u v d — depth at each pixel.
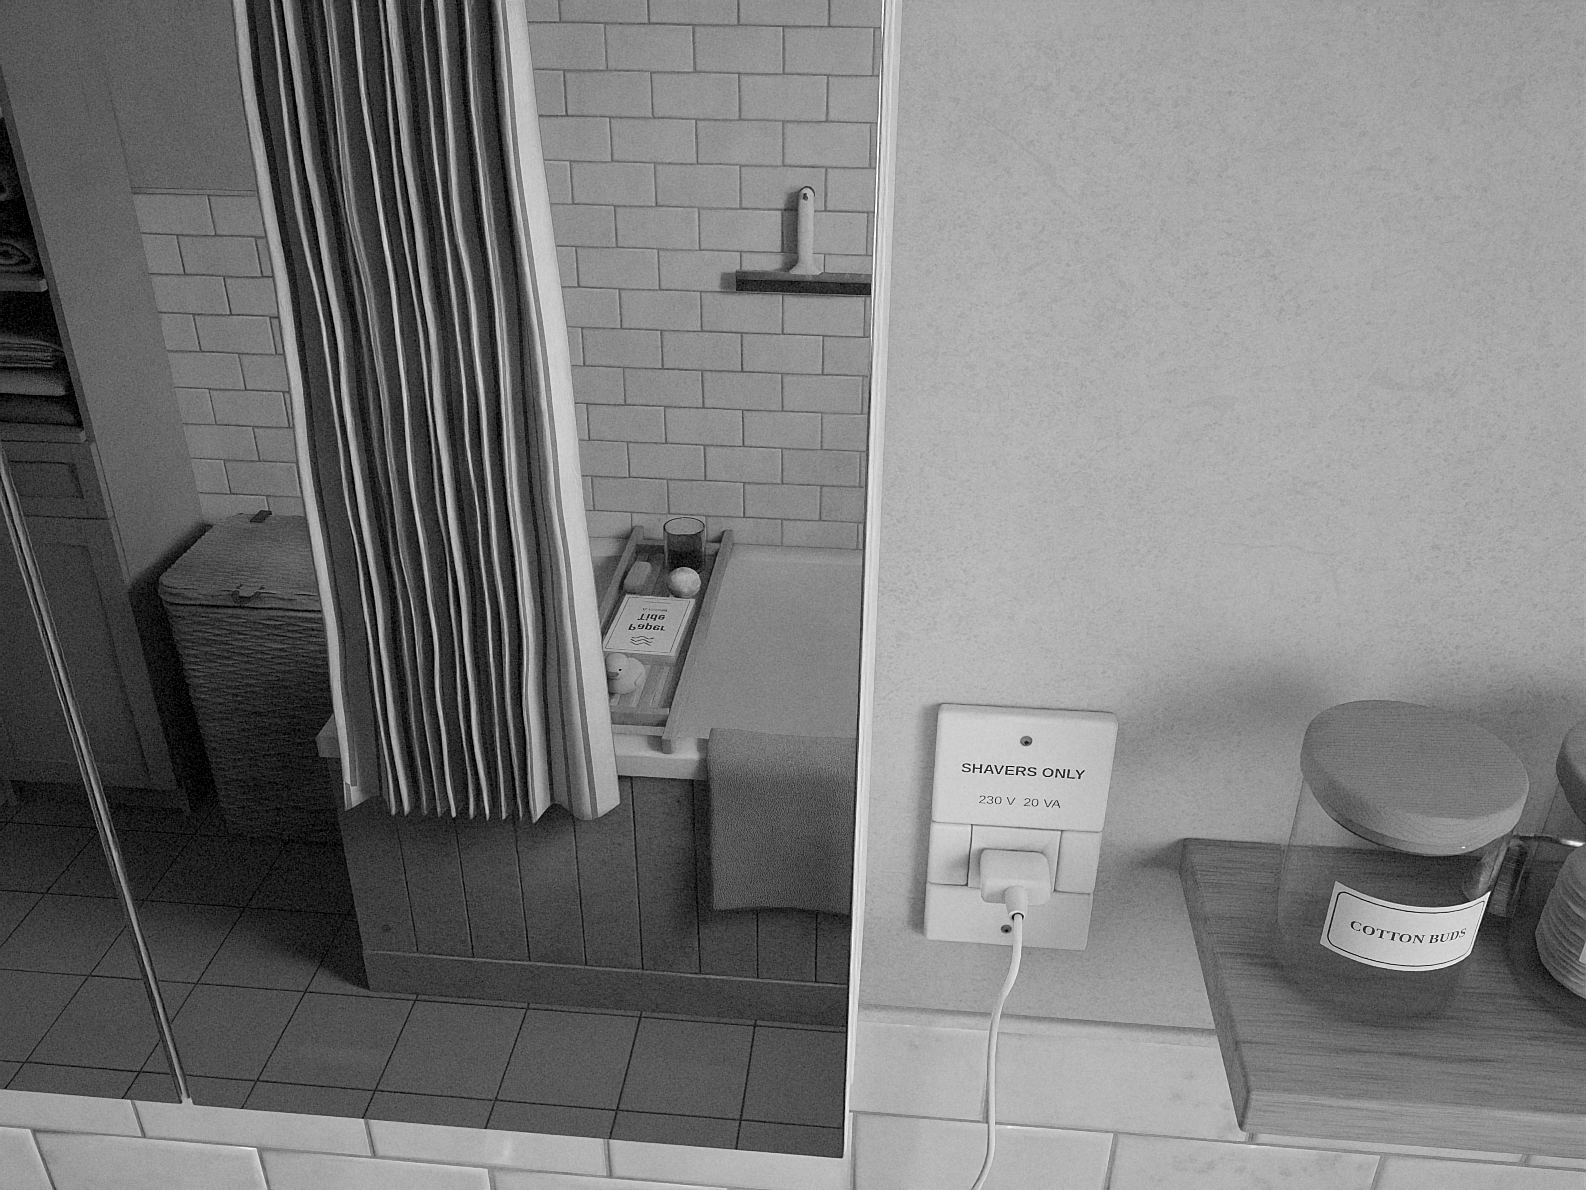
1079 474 0.612
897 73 0.501
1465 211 0.544
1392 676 0.646
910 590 0.648
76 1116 0.882
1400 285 0.560
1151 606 0.640
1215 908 0.653
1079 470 0.611
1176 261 0.563
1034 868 0.687
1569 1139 0.552
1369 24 0.515
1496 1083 0.562
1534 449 0.587
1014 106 0.541
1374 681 0.648
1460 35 0.514
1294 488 0.606
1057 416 0.600
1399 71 0.522
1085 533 0.626
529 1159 0.861
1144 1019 0.763
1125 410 0.596
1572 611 0.621
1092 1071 0.779
